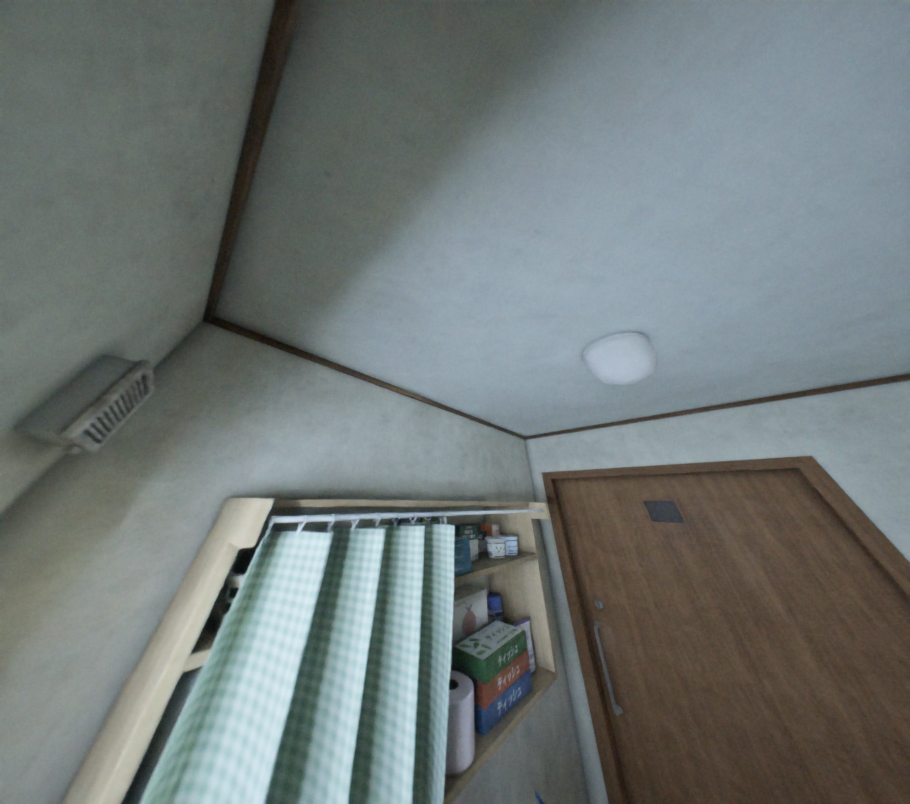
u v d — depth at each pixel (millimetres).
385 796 326
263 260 529
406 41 273
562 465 1636
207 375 639
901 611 775
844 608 835
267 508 375
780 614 907
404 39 272
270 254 515
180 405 579
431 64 288
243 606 367
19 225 170
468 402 1271
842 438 967
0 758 320
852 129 332
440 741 401
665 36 268
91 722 368
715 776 848
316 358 873
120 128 188
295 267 544
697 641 998
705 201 413
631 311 652
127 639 415
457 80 298
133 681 371
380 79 299
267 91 294
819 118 323
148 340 457
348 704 321
